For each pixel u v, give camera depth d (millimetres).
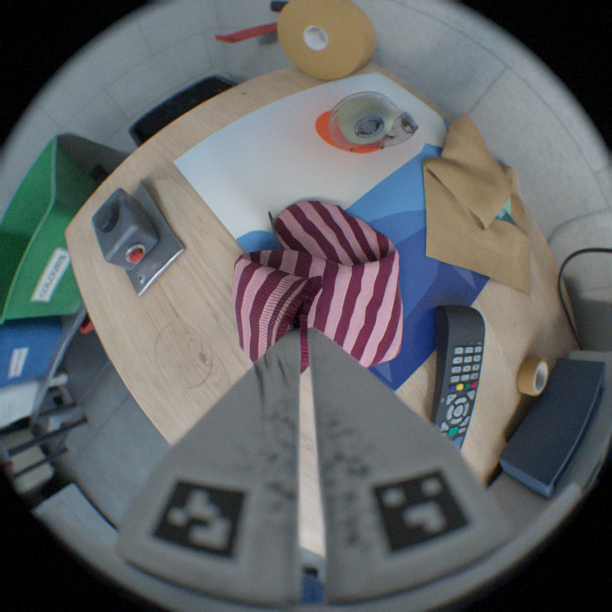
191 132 208
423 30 119
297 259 159
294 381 64
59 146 268
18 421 600
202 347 193
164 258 192
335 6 82
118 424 964
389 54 213
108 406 968
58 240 298
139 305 192
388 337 175
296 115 212
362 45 131
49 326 439
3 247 229
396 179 211
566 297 221
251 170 204
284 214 189
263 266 152
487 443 197
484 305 208
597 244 126
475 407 200
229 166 204
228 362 193
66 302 451
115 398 977
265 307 143
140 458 955
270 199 203
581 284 193
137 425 974
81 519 583
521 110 125
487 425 199
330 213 193
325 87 220
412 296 202
